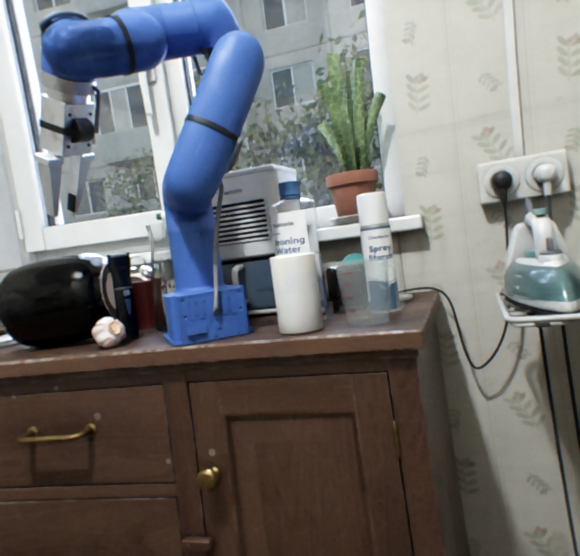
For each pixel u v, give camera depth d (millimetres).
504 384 1160
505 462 1174
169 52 913
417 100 1165
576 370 1119
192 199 822
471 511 1203
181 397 881
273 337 826
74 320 1010
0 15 1572
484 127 1131
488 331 1160
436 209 1170
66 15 855
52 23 845
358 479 814
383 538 801
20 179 1602
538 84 1098
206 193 826
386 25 1172
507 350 1153
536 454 1155
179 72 1453
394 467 788
